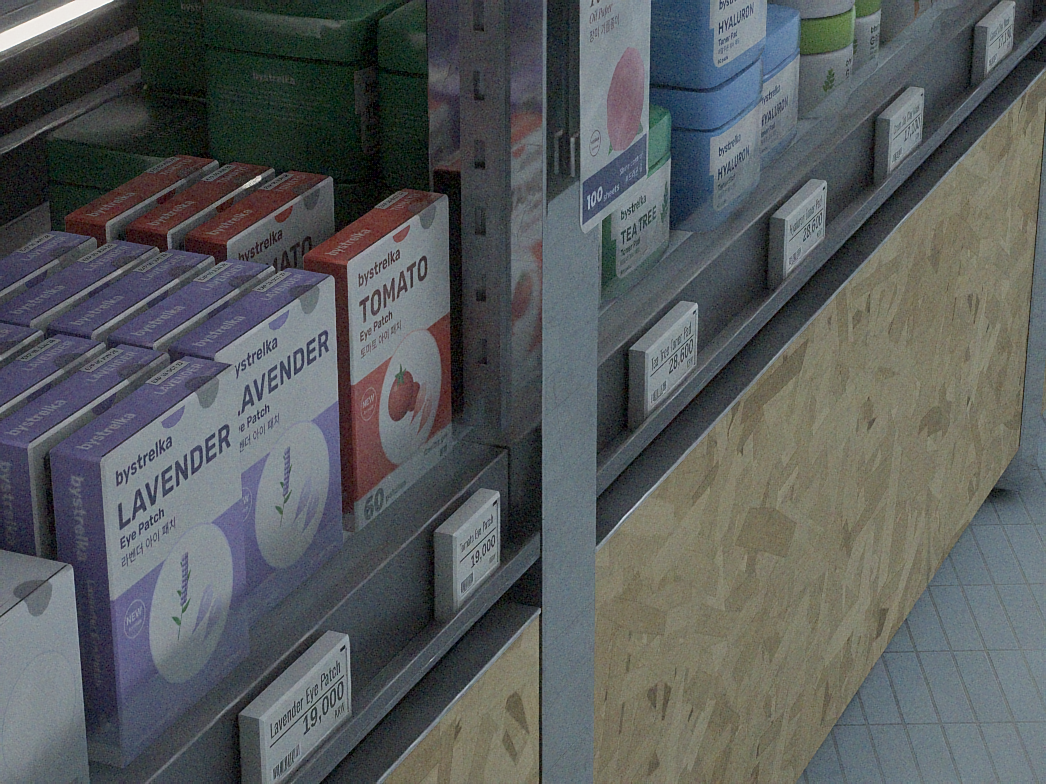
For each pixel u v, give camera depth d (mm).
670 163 1392
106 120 1366
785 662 1604
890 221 1680
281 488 1045
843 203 1614
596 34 1120
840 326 1595
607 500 1317
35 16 778
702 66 1404
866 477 1706
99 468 901
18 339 996
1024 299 2049
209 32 1276
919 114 1696
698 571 1422
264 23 1261
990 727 1830
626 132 1170
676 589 1393
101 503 906
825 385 1586
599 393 1287
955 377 1884
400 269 1111
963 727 1830
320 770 1032
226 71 1279
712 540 1435
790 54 1542
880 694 1871
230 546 992
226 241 1091
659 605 1372
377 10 1262
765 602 1545
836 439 1627
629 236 1351
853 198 1632
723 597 1470
